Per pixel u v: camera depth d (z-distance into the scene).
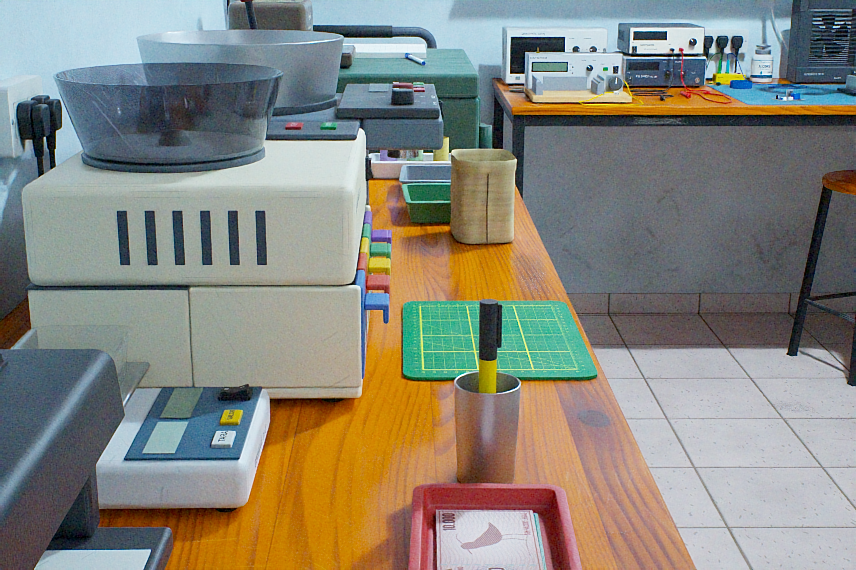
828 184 3.353
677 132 3.837
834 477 2.769
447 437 0.952
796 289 3.985
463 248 1.545
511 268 1.450
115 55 1.765
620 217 3.907
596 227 3.915
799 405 3.201
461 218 1.556
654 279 3.966
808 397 3.258
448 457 0.915
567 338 1.182
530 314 1.258
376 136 1.330
